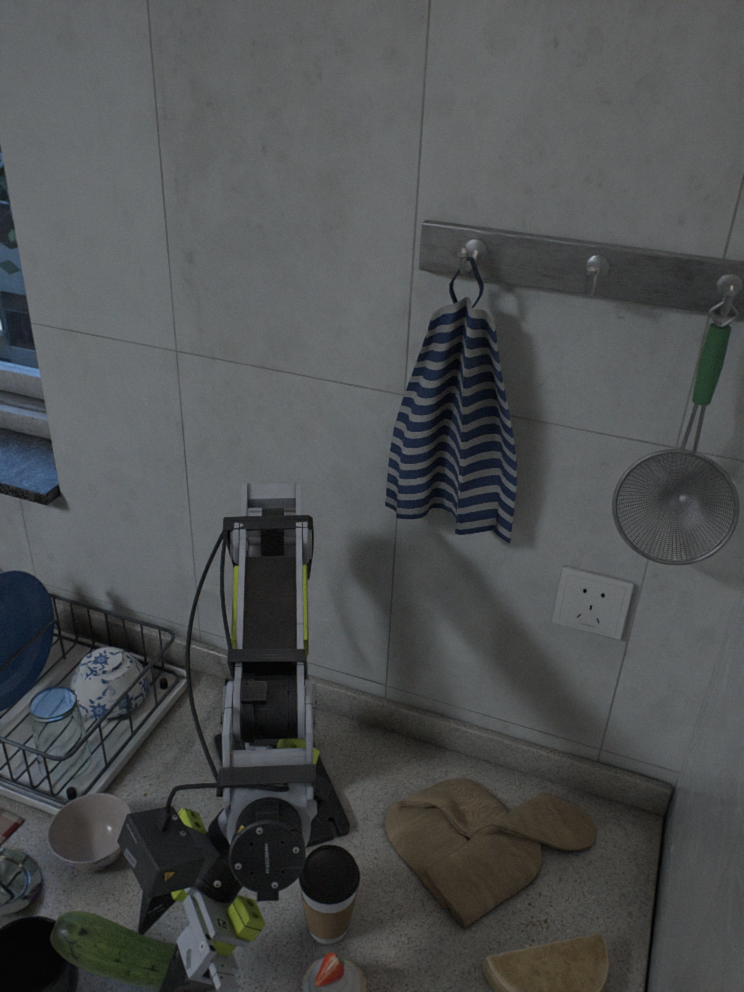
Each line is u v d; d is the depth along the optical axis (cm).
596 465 95.0
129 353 111.0
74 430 121.0
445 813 109.7
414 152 86.0
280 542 94.5
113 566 131.7
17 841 107.3
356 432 104.3
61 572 136.8
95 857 104.8
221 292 101.7
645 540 97.3
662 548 97.0
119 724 123.6
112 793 113.9
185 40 88.9
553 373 91.8
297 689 78.1
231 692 78.1
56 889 102.0
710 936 67.9
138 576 130.7
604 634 104.2
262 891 70.4
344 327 98.1
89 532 130.0
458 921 100.0
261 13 84.9
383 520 109.1
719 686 94.0
